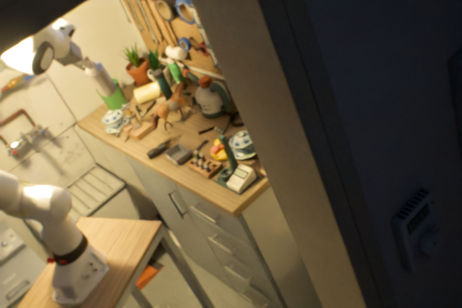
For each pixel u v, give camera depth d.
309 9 0.630
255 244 2.033
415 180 0.875
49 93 2.686
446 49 0.820
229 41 0.672
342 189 0.760
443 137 0.888
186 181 2.128
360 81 0.722
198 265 3.021
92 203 2.994
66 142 2.820
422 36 0.774
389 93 0.767
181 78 2.643
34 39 1.748
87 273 1.875
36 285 2.008
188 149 2.222
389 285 0.914
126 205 2.754
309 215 0.825
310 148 0.696
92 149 2.935
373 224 0.839
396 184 0.845
